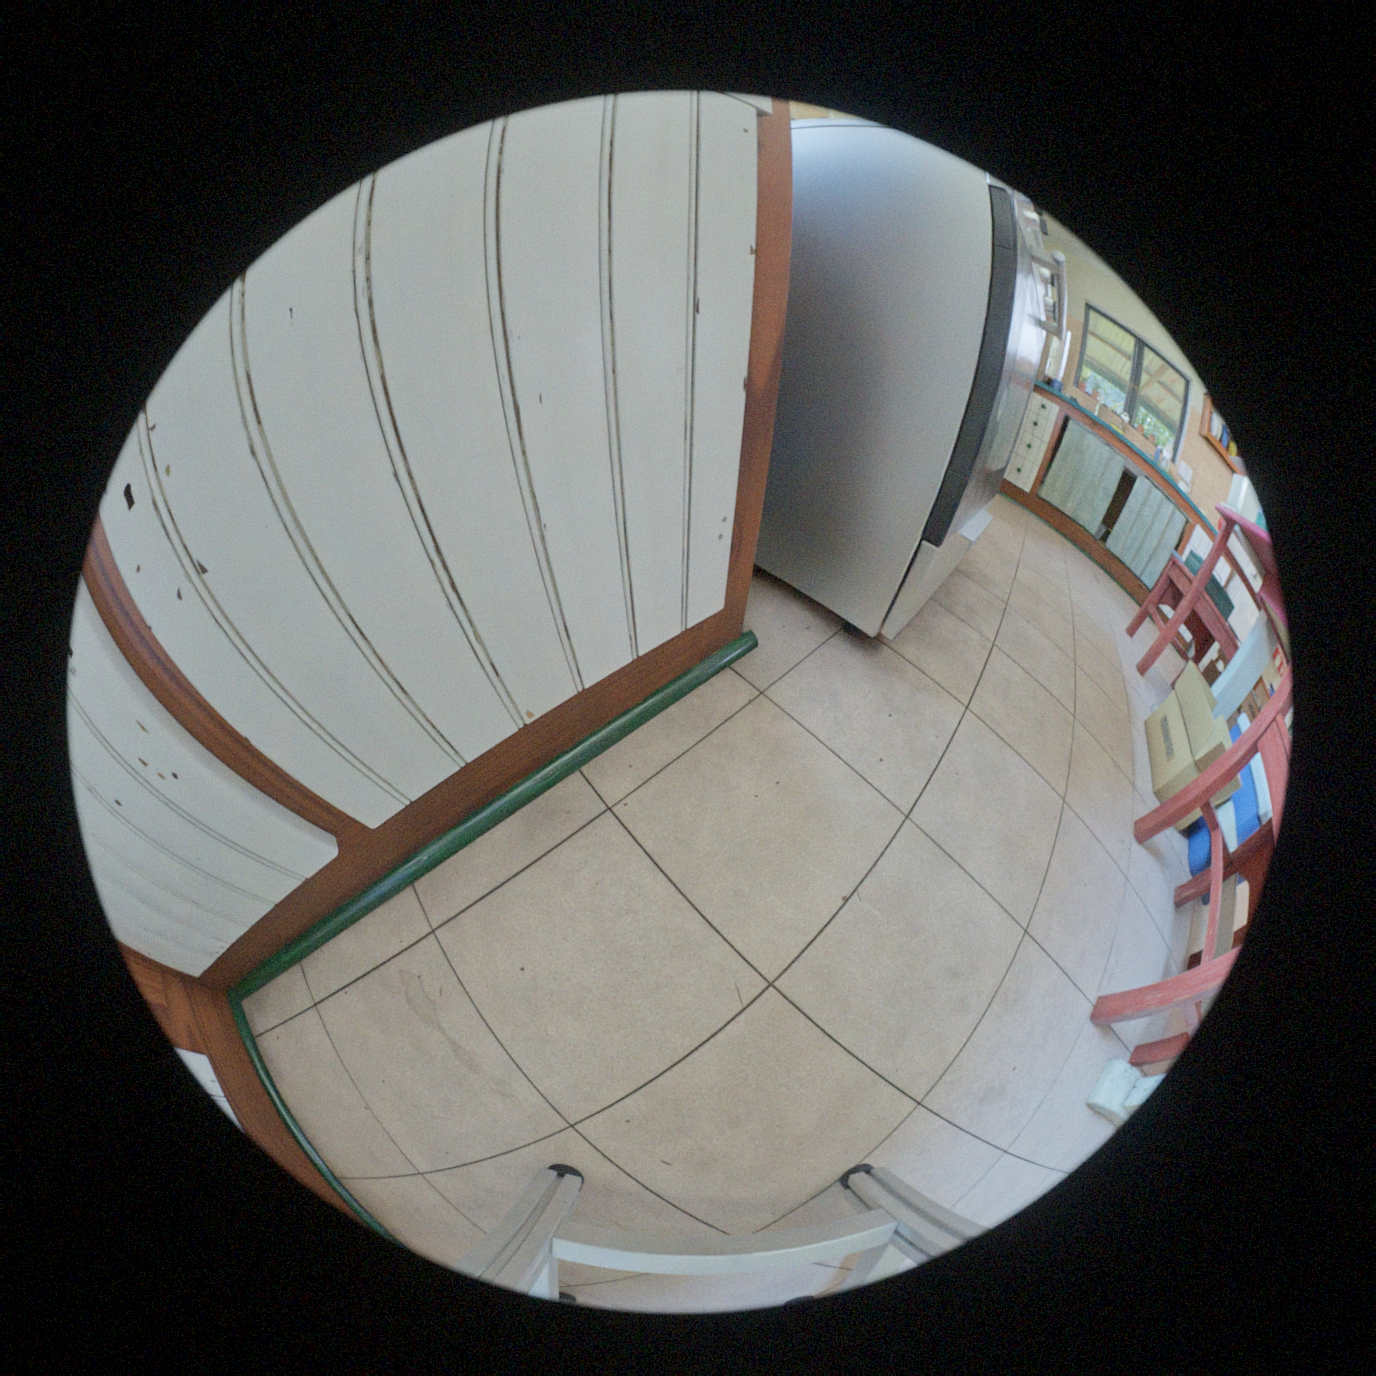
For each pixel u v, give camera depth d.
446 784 0.314
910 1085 0.188
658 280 0.123
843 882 0.346
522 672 0.277
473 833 0.362
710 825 0.390
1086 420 0.735
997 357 0.158
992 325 0.133
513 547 0.205
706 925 0.324
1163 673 0.620
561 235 0.073
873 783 0.418
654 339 0.157
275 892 0.172
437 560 0.175
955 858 0.350
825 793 0.412
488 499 0.173
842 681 0.520
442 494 0.152
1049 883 0.303
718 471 0.274
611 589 0.288
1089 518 1.099
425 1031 0.222
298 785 0.184
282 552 0.100
